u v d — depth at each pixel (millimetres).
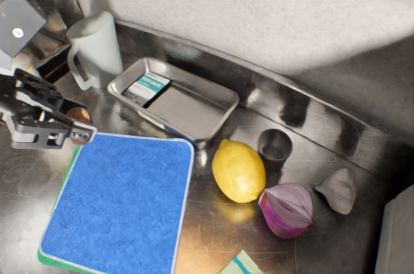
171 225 321
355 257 275
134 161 391
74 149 418
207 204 344
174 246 302
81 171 382
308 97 352
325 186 320
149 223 323
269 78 380
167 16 468
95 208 338
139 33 521
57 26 682
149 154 398
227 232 316
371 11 237
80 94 520
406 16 218
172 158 391
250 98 439
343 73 312
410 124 284
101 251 297
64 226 319
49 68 653
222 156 317
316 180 356
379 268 240
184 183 362
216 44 439
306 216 282
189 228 322
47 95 247
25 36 164
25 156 412
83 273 281
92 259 289
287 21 320
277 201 293
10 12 149
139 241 307
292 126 414
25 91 201
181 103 476
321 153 387
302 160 381
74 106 285
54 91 263
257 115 449
